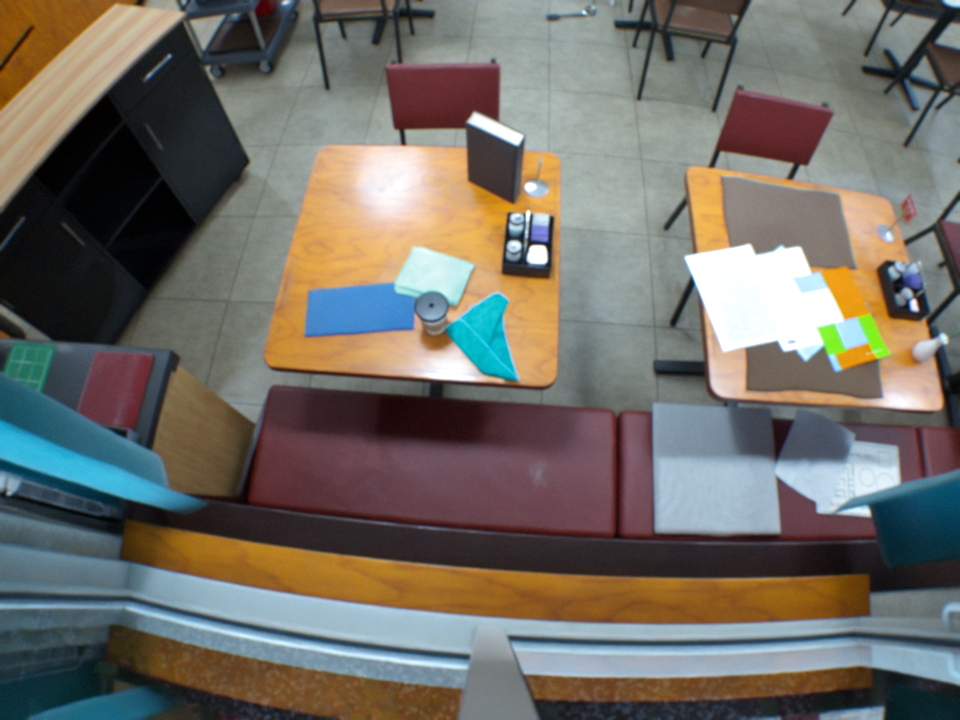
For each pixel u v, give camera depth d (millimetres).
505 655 488
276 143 2662
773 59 2921
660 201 2480
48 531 659
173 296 2332
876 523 896
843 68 2926
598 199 2484
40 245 1615
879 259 1492
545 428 1619
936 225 1938
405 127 1881
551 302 1441
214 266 2385
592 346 2207
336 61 2902
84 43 1699
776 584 805
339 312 1436
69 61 1659
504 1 3103
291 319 1434
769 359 1369
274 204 2508
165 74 1802
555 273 1474
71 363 1223
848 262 1483
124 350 1234
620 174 2541
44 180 1639
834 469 1541
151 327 2275
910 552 808
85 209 1999
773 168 2569
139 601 752
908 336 1393
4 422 466
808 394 1334
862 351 1374
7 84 2310
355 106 2746
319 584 821
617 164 2565
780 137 1748
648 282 2316
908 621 650
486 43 2930
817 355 1373
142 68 1687
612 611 800
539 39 2942
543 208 1556
